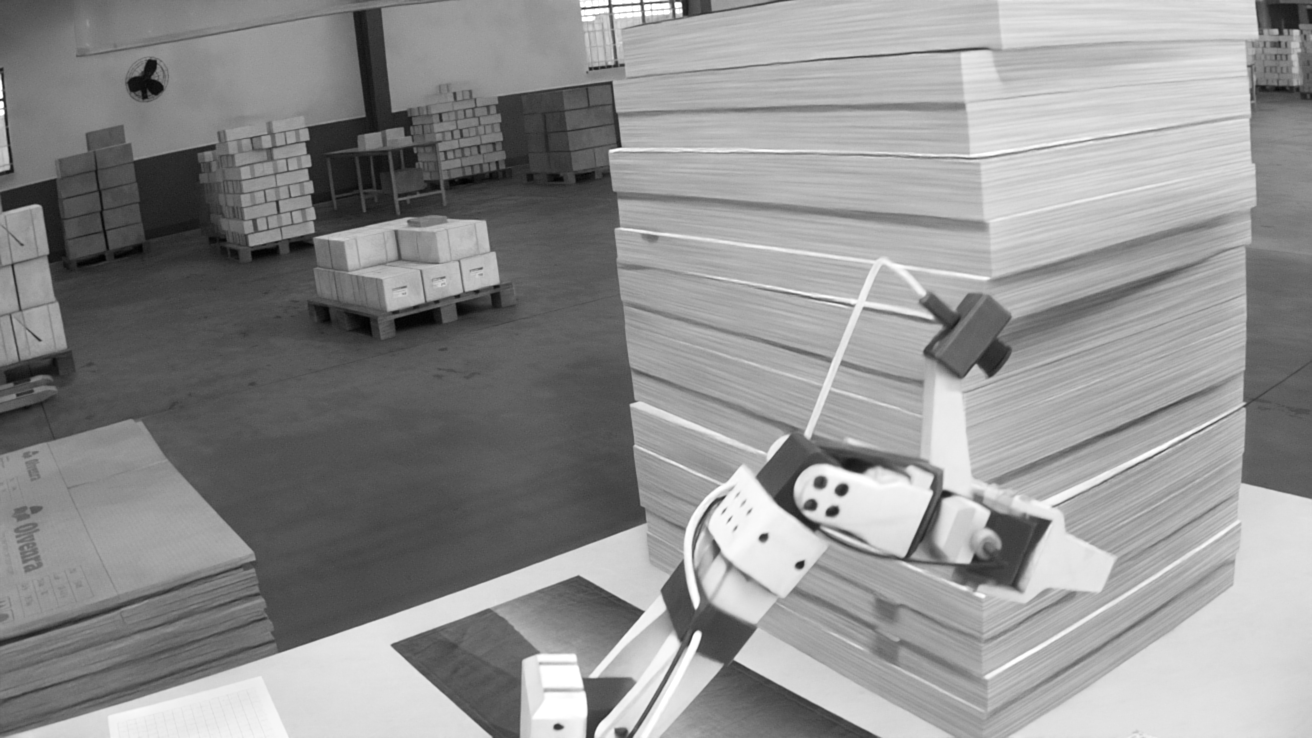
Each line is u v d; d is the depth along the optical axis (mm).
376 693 1006
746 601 460
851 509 456
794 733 879
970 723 820
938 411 479
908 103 766
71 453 1772
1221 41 853
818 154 857
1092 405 823
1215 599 971
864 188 815
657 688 435
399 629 1133
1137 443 865
